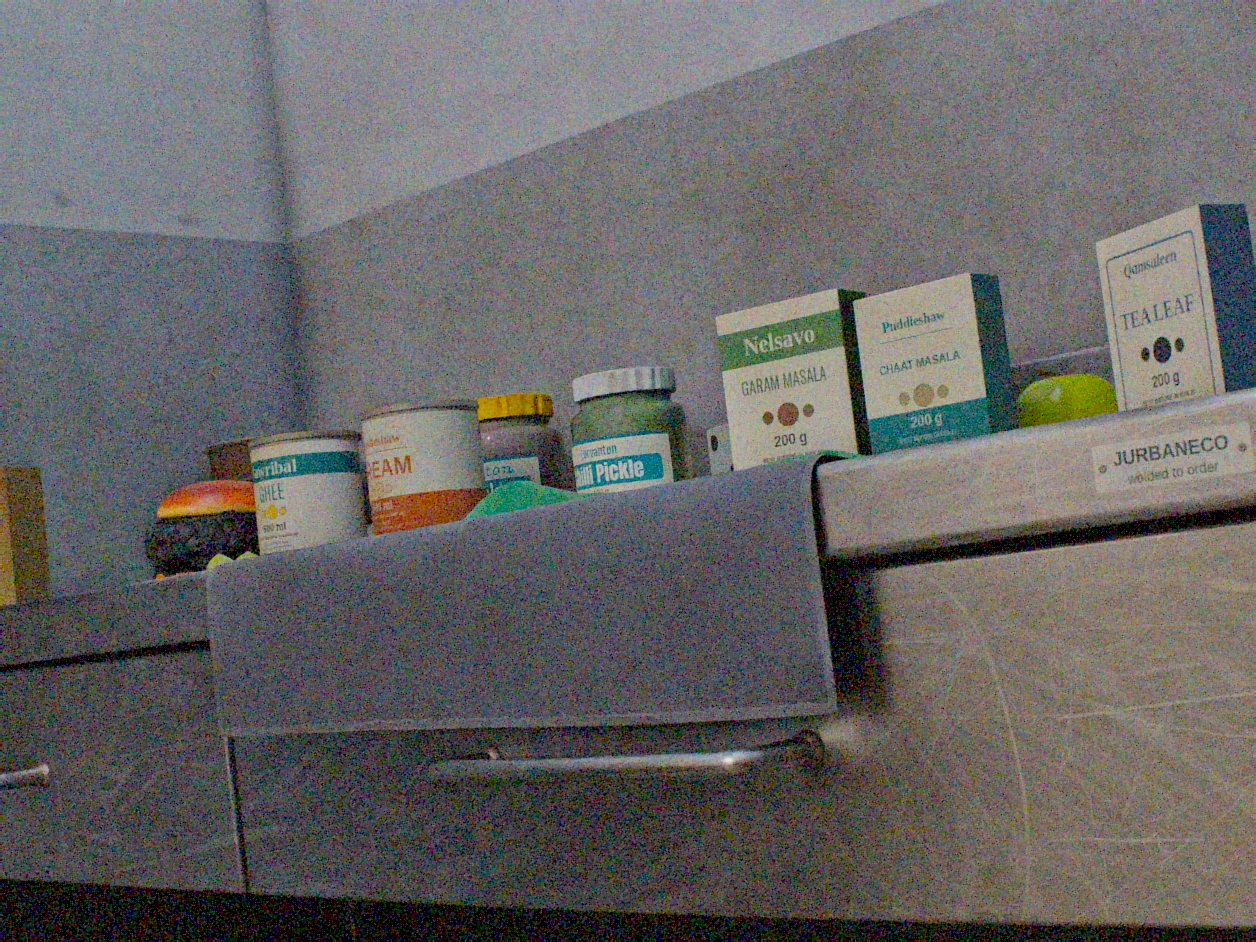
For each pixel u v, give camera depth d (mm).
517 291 1805
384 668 932
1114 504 656
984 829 716
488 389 1837
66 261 1852
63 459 1821
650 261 1683
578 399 1313
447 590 898
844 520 739
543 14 1773
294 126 2050
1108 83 1360
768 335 1225
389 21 1933
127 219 1913
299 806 1022
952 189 1458
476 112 1842
